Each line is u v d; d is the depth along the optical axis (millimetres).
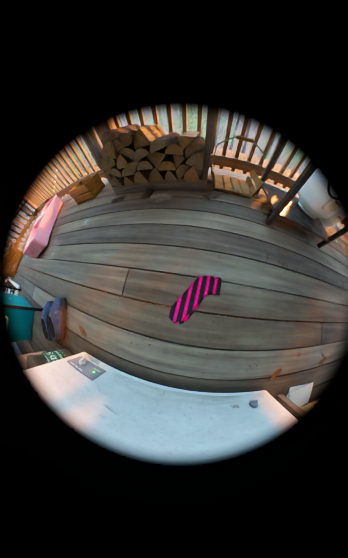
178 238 503
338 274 382
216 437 112
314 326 334
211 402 242
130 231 540
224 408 210
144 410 181
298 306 375
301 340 329
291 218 396
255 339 365
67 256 551
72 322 427
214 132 353
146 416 163
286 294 398
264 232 492
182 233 509
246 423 139
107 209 632
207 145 307
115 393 211
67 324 425
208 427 144
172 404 225
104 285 467
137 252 498
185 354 373
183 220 533
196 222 525
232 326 388
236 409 199
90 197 714
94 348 390
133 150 335
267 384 298
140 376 354
